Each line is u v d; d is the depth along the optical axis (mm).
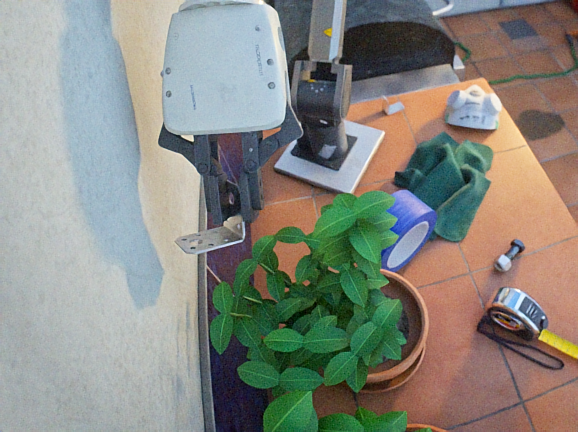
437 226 605
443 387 442
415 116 807
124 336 207
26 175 162
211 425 262
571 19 2626
